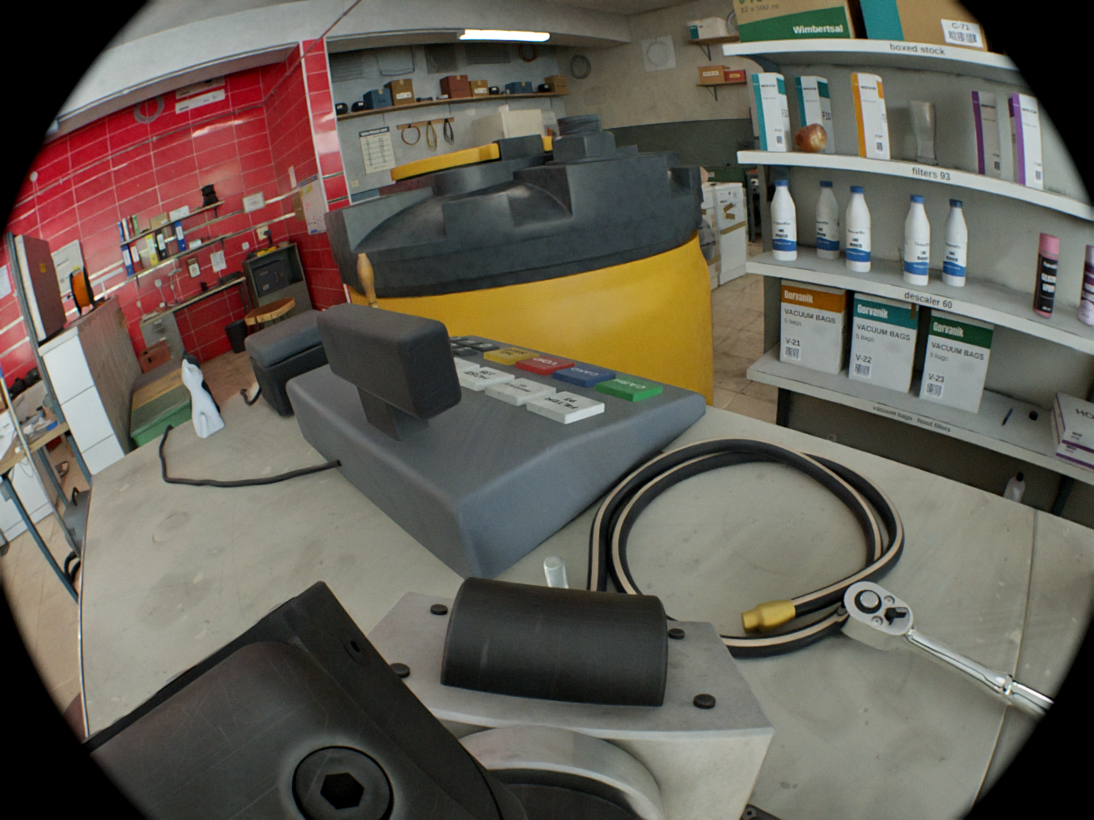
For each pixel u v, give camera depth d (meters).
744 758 0.103
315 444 0.535
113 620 0.309
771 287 2.339
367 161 5.486
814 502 0.357
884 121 0.953
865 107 0.946
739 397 2.444
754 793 0.180
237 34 2.791
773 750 0.198
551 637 0.126
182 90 3.541
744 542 0.337
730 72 4.991
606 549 0.344
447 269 0.908
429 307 0.971
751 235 5.993
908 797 0.145
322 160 3.820
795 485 0.379
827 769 0.179
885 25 0.756
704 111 5.777
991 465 1.244
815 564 0.304
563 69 6.928
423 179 1.051
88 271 3.471
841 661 0.234
